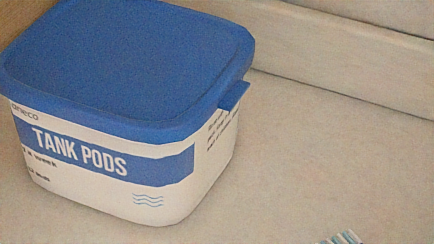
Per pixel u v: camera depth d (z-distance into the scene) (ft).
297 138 1.876
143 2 1.800
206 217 1.714
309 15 1.909
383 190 1.760
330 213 1.717
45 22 1.754
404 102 1.911
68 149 1.647
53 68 1.651
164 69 1.644
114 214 1.707
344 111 1.938
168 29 1.737
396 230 1.681
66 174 1.696
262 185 1.776
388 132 1.886
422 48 1.823
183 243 1.666
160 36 1.720
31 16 2.225
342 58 1.920
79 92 1.598
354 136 1.879
